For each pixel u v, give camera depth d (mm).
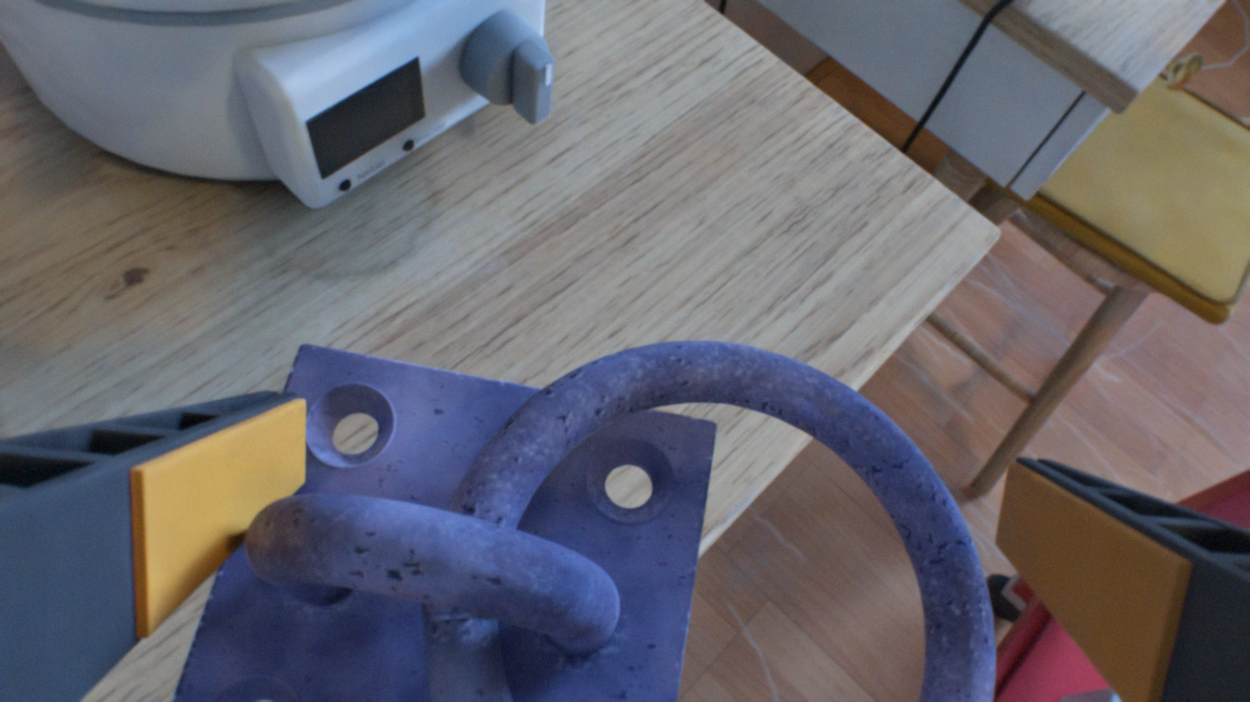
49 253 264
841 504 1208
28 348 249
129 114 248
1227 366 1412
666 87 330
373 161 270
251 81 228
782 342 284
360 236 282
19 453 66
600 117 319
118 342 254
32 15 221
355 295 272
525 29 264
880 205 317
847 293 297
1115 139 935
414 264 280
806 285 296
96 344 253
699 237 300
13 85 292
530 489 96
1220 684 61
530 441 96
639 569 101
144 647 217
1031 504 91
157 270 267
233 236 276
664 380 103
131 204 276
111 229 271
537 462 97
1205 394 1379
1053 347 1381
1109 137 935
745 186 313
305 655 95
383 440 107
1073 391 1347
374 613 97
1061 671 915
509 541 73
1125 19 582
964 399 1314
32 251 264
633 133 317
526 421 98
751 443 266
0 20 234
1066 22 571
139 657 216
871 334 290
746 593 1133
